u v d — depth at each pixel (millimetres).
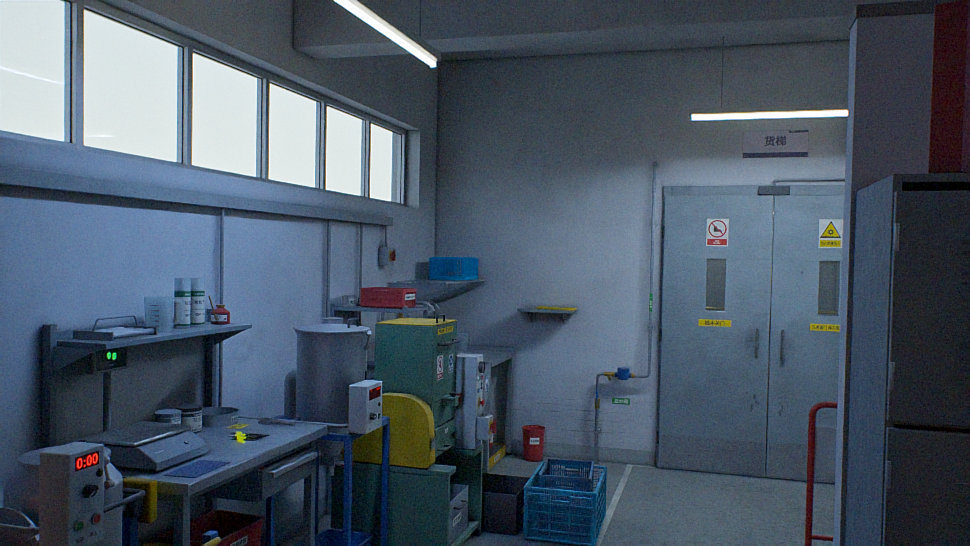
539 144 6538
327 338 3772
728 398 6111
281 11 4349
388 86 5769
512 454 6628
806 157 5980
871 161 1847
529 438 6394
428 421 4120
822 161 5950
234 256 3988
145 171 3355
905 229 1441
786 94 6009
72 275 2992
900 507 1453
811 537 3903
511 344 6641
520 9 4108
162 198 3384
